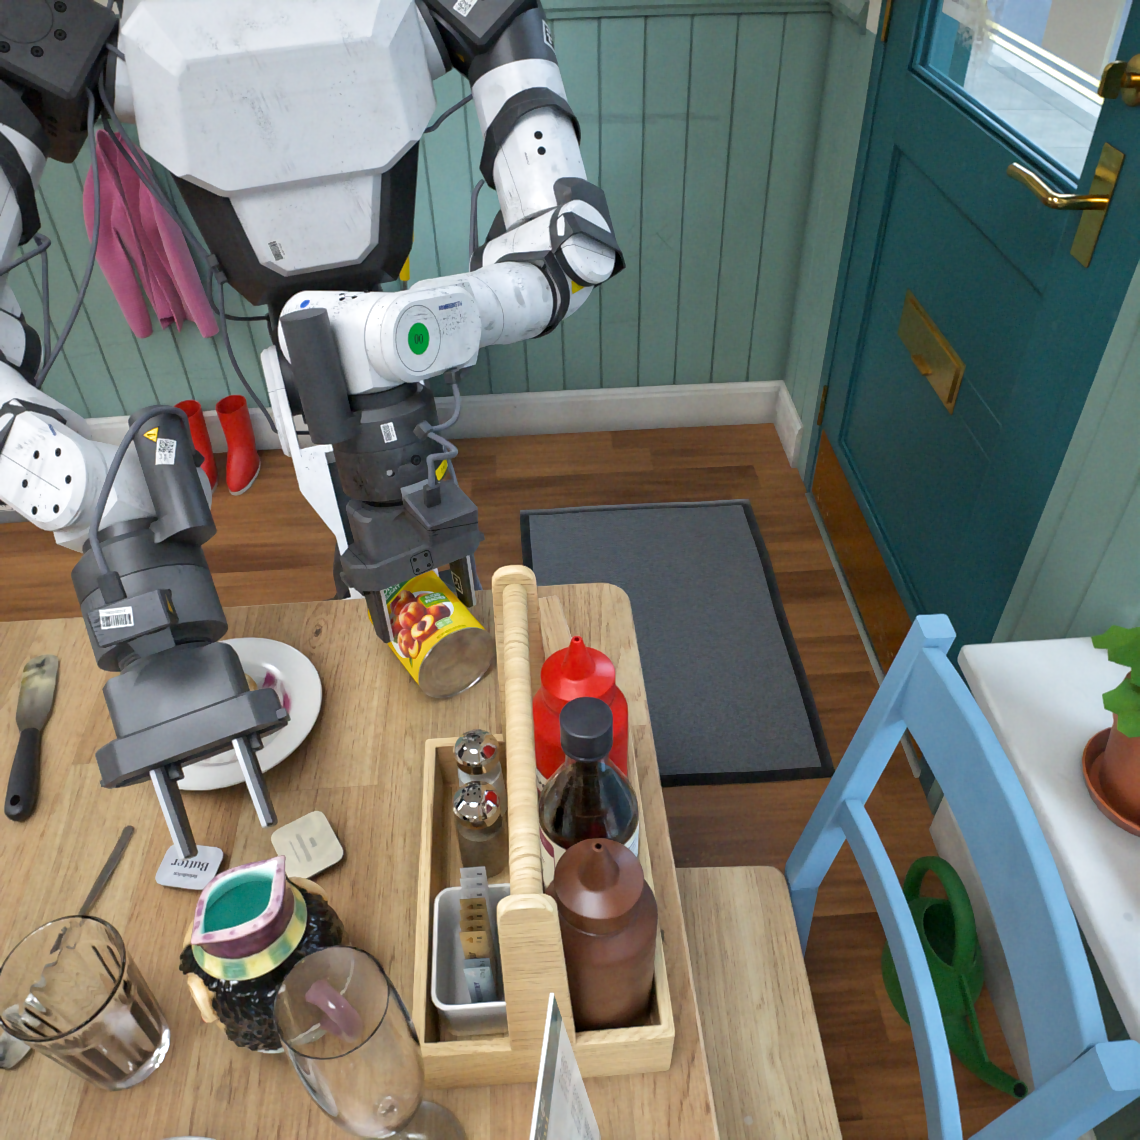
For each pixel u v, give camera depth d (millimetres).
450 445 693
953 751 711
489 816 636
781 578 2019
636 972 523
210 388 2321
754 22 1824
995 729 947
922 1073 721
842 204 1848
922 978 750
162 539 606
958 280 1392
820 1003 1339
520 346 2293
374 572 756
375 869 702
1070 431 1087
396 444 708
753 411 2440
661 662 1840
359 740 794
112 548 595
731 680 1800
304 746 790
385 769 771
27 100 790
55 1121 569
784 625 1906
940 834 1501
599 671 608
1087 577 1069
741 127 1964
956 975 1216
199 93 770
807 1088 844
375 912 676
